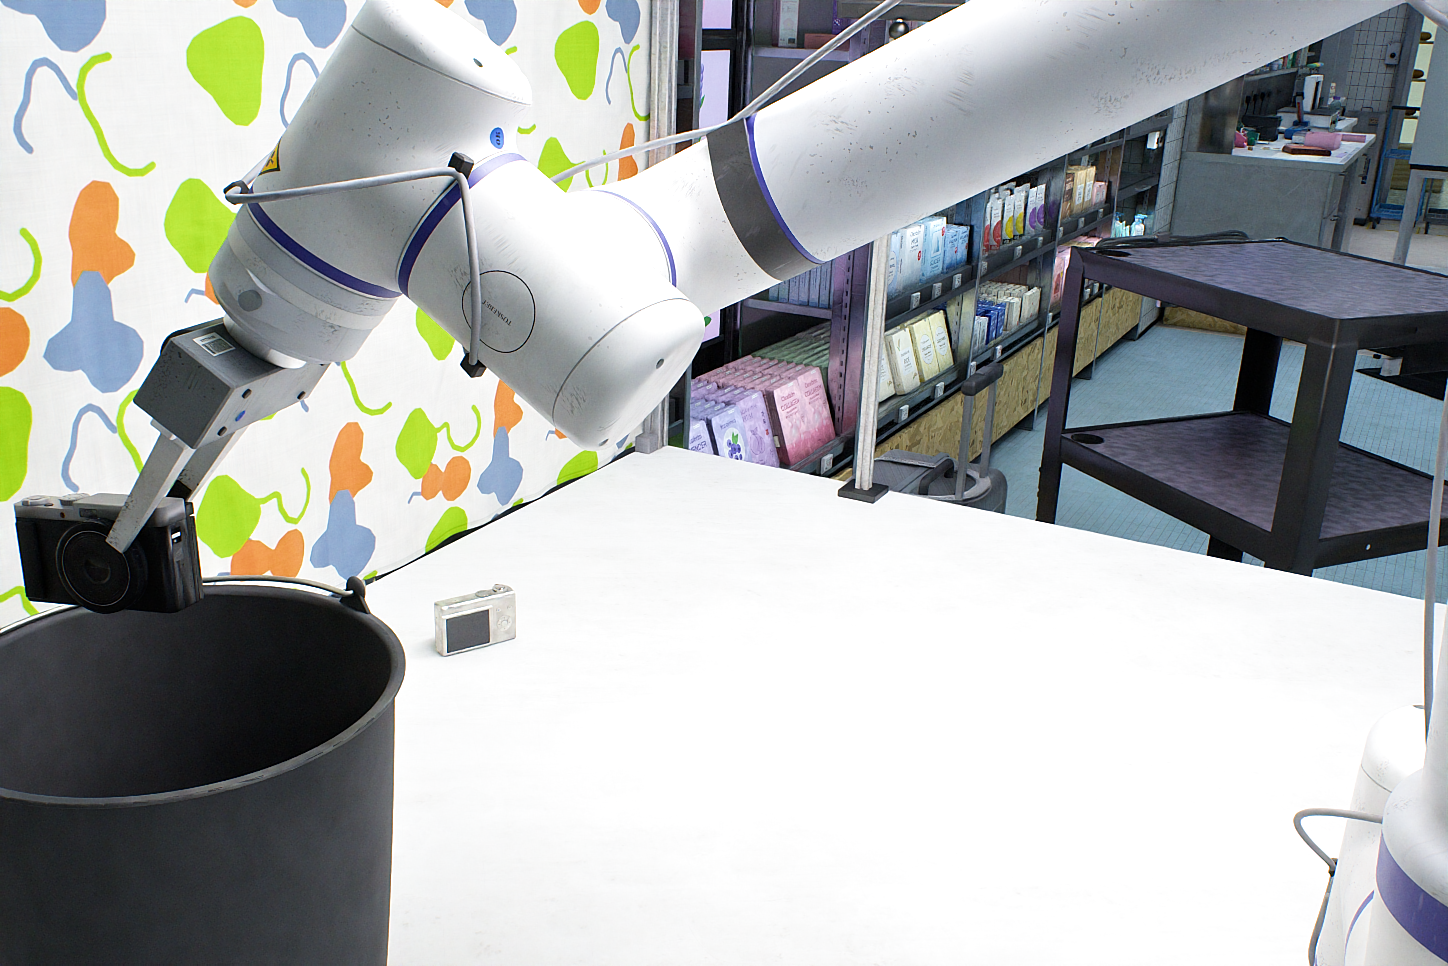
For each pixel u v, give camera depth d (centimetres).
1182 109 652.4
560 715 137.8
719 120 330.1
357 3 147.3
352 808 84.7
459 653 149.9
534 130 179.9
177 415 73.4
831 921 108.4
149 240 128.8
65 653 96.0
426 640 152.6
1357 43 1077.8
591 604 163.3
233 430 77.5
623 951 104.1
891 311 357.3
